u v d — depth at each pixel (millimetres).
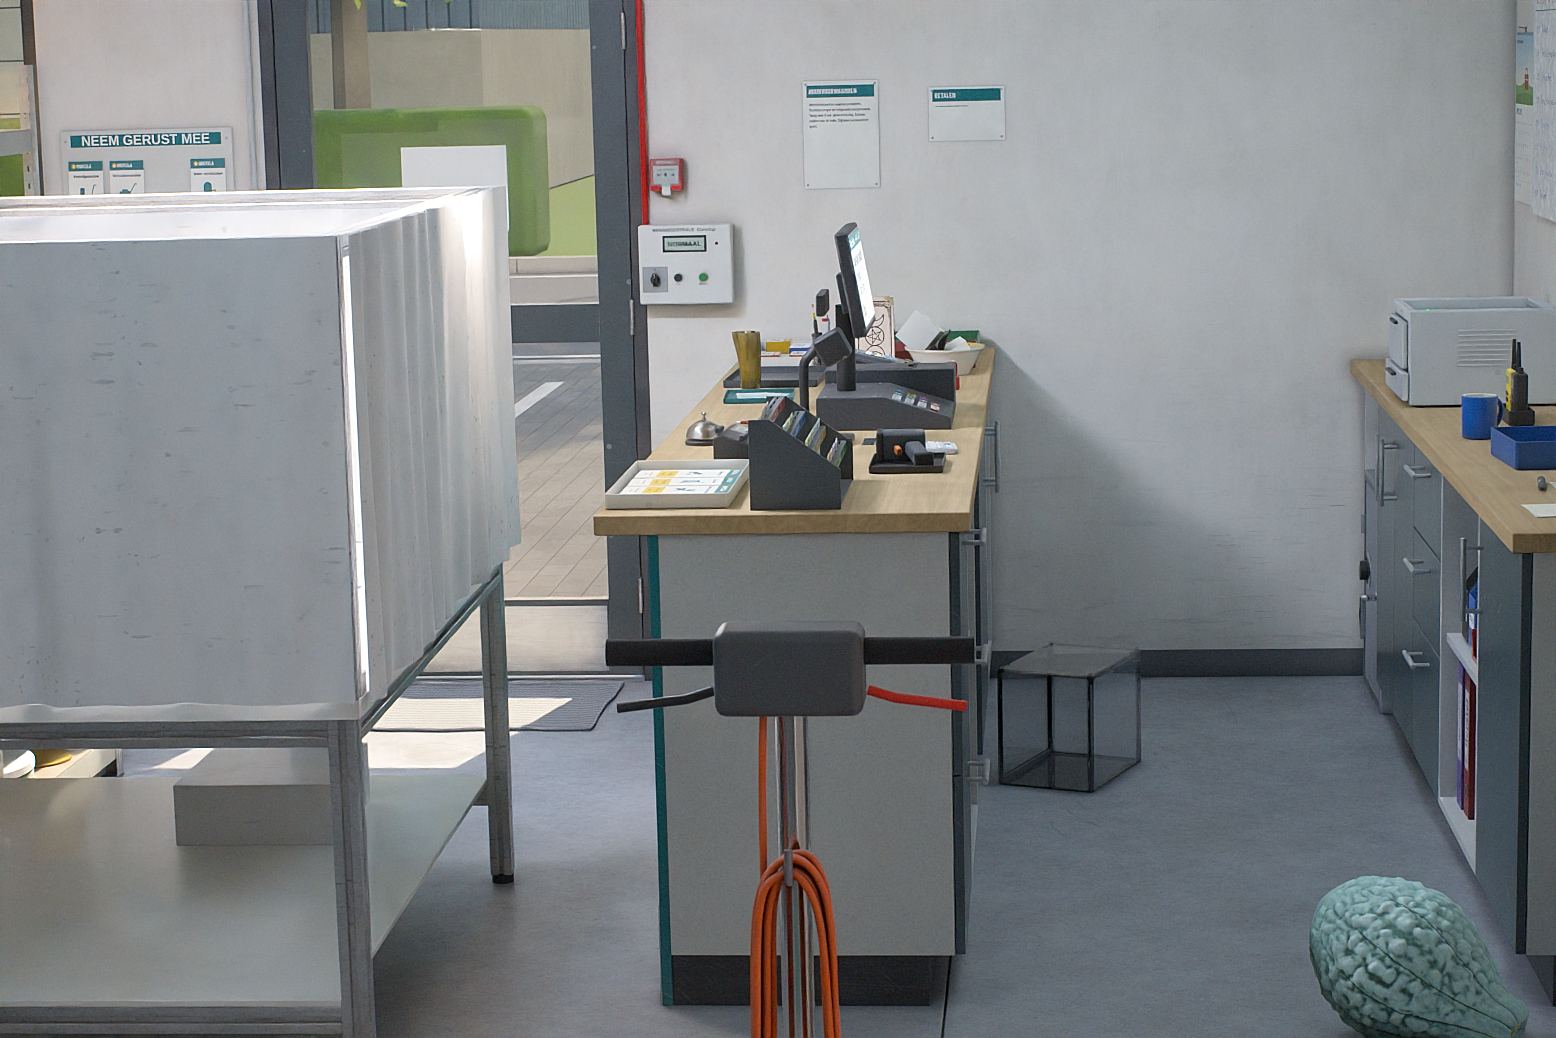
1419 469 7012
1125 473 8607
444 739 8134
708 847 5787
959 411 7128
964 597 5946
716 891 5799
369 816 6387
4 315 4969
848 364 6924
